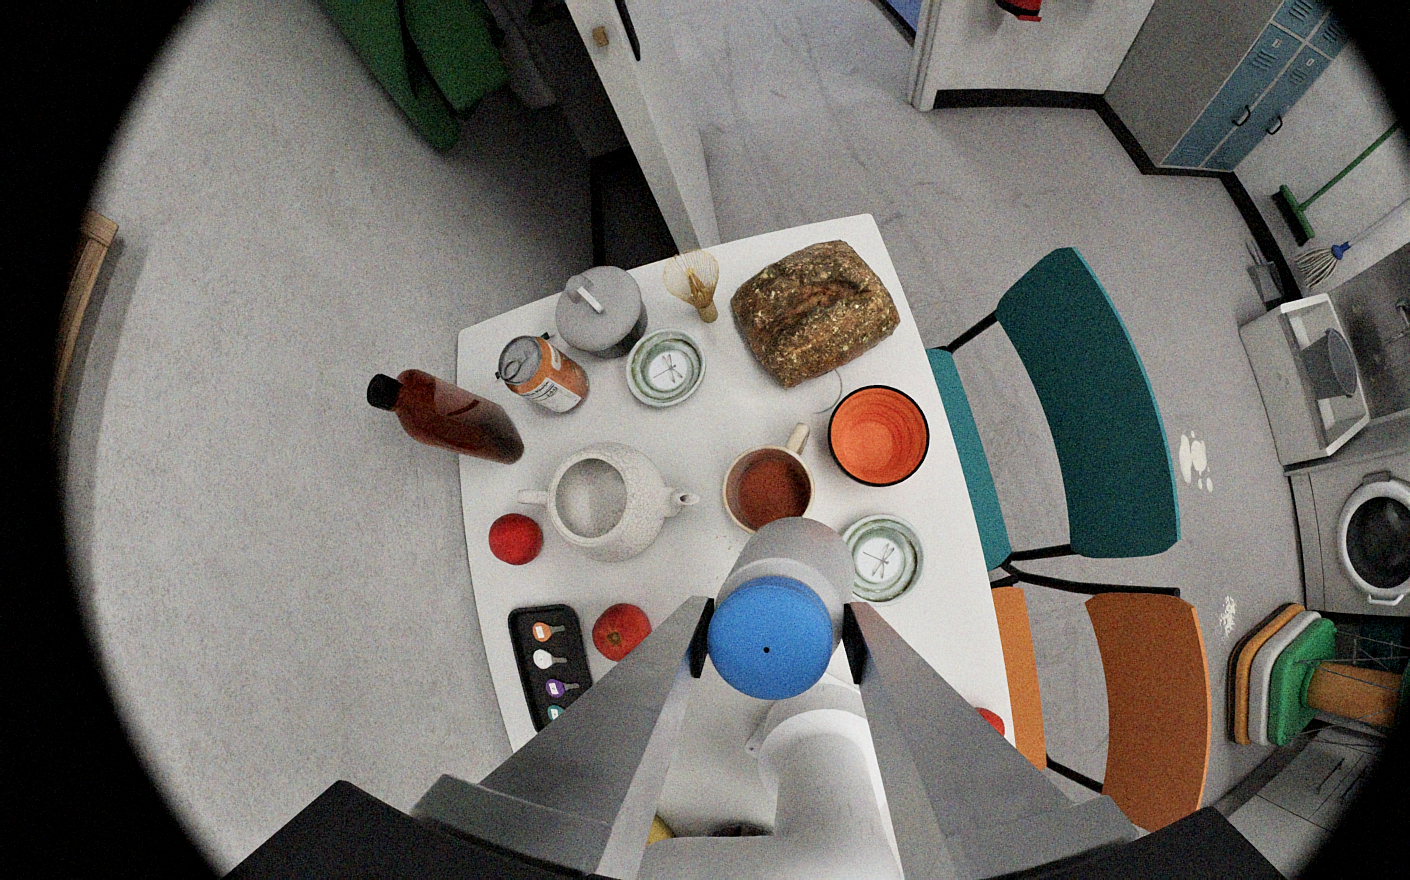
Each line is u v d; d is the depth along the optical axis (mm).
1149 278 1237
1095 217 1310
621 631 406
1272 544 959
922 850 51
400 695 325
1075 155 1382
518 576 483
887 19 1662
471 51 405
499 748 432
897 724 78
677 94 856
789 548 164
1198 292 1204
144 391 127
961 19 1052
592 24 320
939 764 63
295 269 296
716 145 1514
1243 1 458
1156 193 1315
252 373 242
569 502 478
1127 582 1036
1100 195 1330
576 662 452
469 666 447
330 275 348
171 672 102
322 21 253
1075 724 957
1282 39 450
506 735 456
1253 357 1093
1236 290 1186
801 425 415
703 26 1751
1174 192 1310
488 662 461
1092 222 1306
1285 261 1081
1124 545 442
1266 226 1129
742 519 417
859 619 133
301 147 281
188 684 112
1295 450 930
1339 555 698
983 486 739
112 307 92
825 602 143
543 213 986
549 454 513
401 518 416
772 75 1594
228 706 139
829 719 351
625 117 452
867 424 482
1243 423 1077
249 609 194
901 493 464
